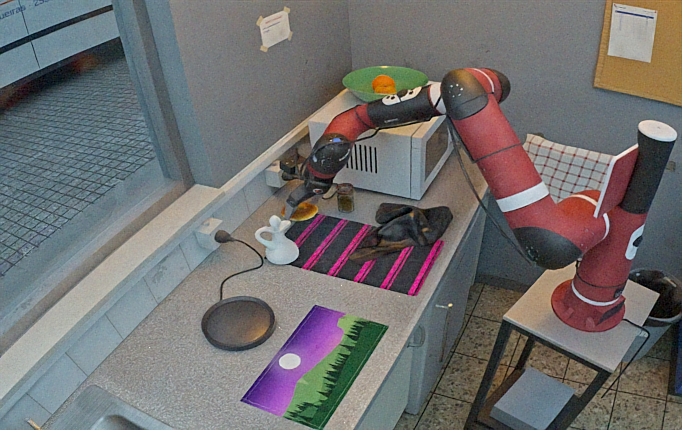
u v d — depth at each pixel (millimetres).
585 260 1133
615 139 1659
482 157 976
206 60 1196
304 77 1647
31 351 931
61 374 1008
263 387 1067
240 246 1471
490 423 1679
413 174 1522
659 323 1692
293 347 1159
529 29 1528
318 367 1107
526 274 2311
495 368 1414
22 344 947
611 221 1013
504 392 1786
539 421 1563
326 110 1597
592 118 1649
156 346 1172
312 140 1597
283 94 1566
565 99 1649
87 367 1086
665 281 1879
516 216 974
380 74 1690
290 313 1249
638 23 1319
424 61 1793
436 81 1832
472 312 2317
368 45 1841
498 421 1682
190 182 1408
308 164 1327
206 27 1150
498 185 975
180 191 1381
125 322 1186
